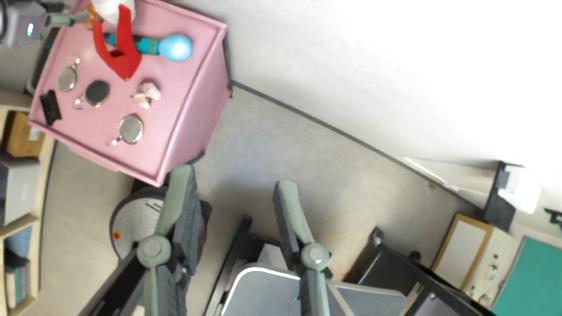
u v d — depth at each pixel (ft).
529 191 1.625
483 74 0.957
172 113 1.563
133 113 1.503
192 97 1.535
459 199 5.665
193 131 2.194
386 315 2.108
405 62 1.284
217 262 4.487
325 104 3.084
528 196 1.629
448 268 5.063
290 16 1.344
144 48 1.366
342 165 4.772
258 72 2.863
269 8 1.332
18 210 2.786
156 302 0.221
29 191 3.039
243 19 1.598
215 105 2.929
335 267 5.032
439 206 5.502
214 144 4.241
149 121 1.534
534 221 3.384
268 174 4.495
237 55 2.495
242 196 4.444
